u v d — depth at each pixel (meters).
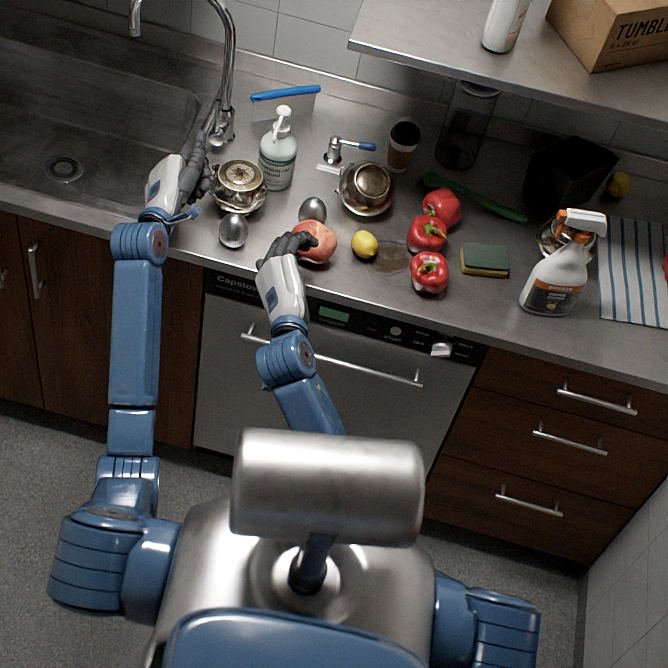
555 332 2.018
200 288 2.116
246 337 2.131
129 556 1.242
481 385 2.143
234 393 2.392
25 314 2.343
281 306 1.759
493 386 2.136
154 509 1.718
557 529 2.513
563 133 2.311
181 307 2.182
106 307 2.247
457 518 2.589
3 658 2.373
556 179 2.137
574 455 2.257
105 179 2.354
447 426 2.288
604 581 2.476
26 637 2.408
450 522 2.613
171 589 1.169
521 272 2.105
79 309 2.277
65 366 2.475
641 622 2.162
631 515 2.387
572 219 1.838
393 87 2.322
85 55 2.320
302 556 1.121
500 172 2.282
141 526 1.273
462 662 1.243
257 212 2.104
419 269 1.963
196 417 2.516
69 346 2.403
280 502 1.033
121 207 2.056
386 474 1.049
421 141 2.309
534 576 2.682
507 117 2.313
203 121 2.245
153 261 1.786
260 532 1.053
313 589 1.179
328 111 2.327
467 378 2.136
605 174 2.183
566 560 2.724
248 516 1.035
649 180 2.332
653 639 2.073
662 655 2.006
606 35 1.767
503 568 2.683
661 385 1.982
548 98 1.793
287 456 1.045
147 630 2.454
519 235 2.169
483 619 1.255
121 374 1.772
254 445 1.049
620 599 2.329
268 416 2.434
